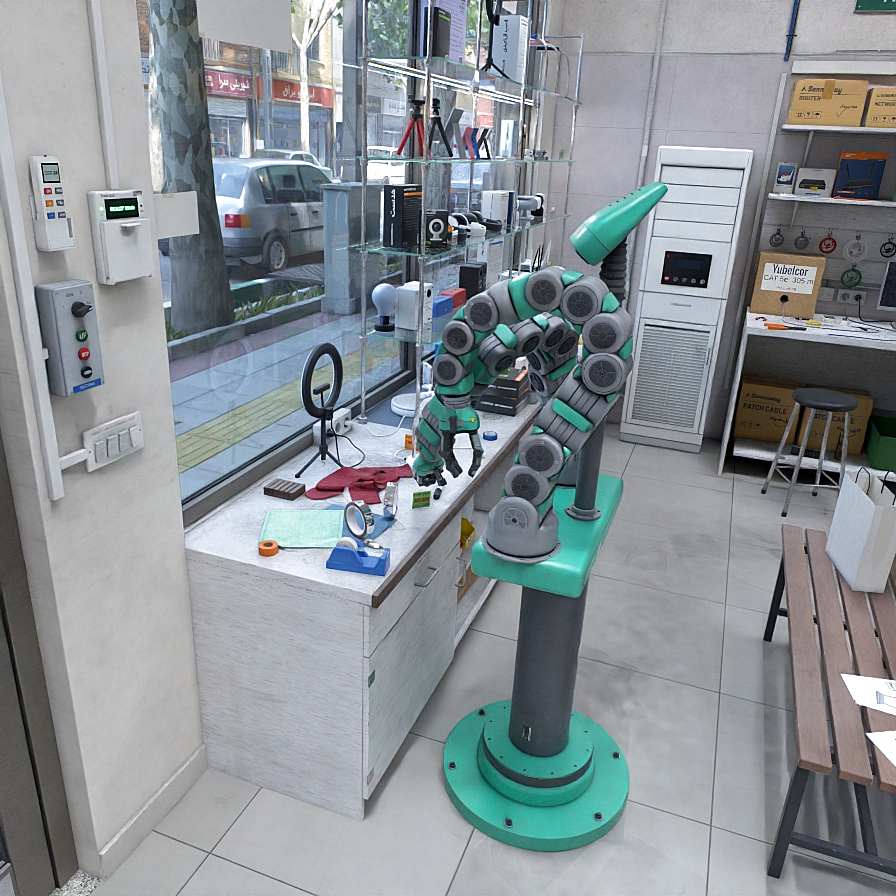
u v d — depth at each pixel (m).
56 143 1.393
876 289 4.400
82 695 1.698
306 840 2.005
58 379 1.451
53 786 1.759
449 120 2.901
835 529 2.607
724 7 4.214
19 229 1.333
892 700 1.943
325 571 1.883
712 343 4.494
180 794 2.104
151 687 1.924
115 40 1.478
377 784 2.190
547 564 1.687
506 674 2.676
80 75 1.417
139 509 1.770
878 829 2.125
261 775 2.148
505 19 3.381
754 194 4.459
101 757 1.792
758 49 4.223
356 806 2.052
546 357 1.880
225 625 2.001
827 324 4.203
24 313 1.375
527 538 1.672
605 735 2.349
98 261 1.515
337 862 1.948
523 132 3.632
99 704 1.754
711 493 4.200
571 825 2.029
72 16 1.380
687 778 2.268
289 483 2.290
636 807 2.157
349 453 2.599
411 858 1.969
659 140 4.541
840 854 1.878
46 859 1.788
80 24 1.398
